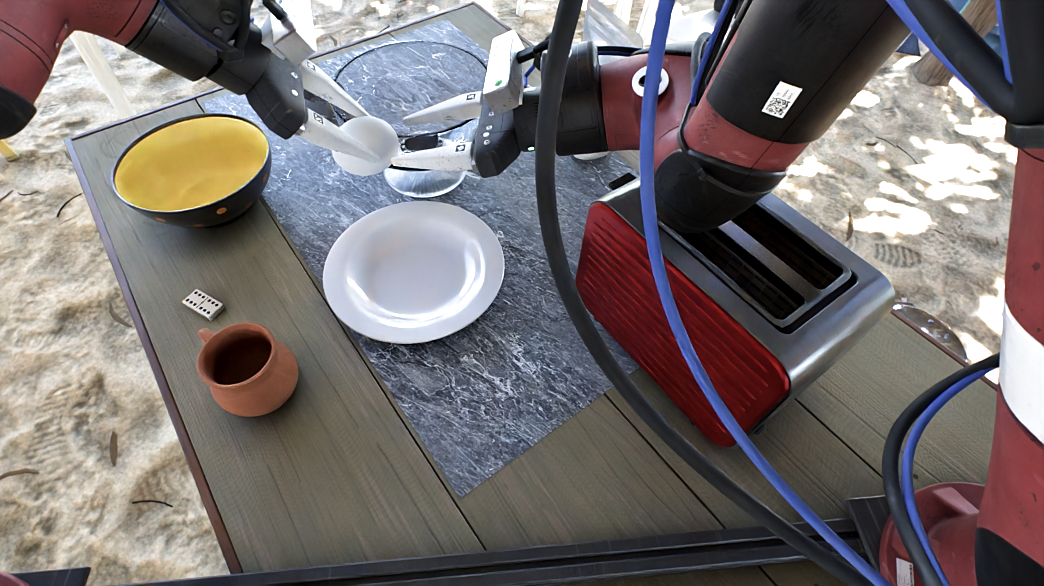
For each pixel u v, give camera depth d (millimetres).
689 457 217
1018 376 152
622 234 525
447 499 545
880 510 512
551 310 683
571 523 534
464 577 477
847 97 314
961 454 583
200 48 422
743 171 361
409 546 519
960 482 519
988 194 1913
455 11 1120
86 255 1676
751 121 331
